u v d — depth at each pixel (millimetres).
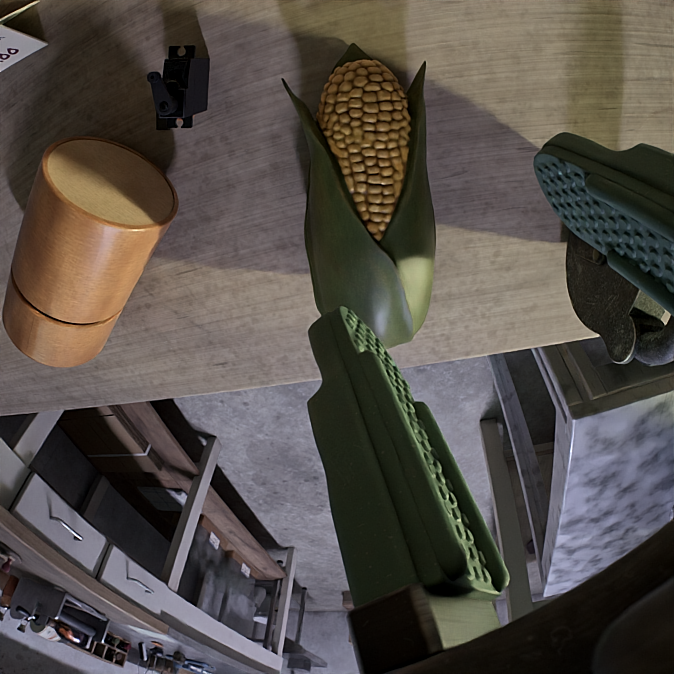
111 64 167
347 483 65
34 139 192
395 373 102
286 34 158
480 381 1446
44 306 175
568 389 315
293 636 3167
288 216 218
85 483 1688
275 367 285
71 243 153
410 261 168
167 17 152
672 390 263
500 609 2881
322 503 2040
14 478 756
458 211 206
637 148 61
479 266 224
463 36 150
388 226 157
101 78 171
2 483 718
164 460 1575
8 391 347
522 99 165
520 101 165
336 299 185
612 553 453
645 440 302
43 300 173
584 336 244
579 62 146
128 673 1522
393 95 137
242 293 251
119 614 995
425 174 157
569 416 301
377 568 52
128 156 190
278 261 236
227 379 297
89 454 1553
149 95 178
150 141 195
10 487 738
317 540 2324
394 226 157
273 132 190
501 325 247
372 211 154
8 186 211
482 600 59
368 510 59
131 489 1785
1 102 175
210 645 1323
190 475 1618
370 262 163
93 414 1369
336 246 166
